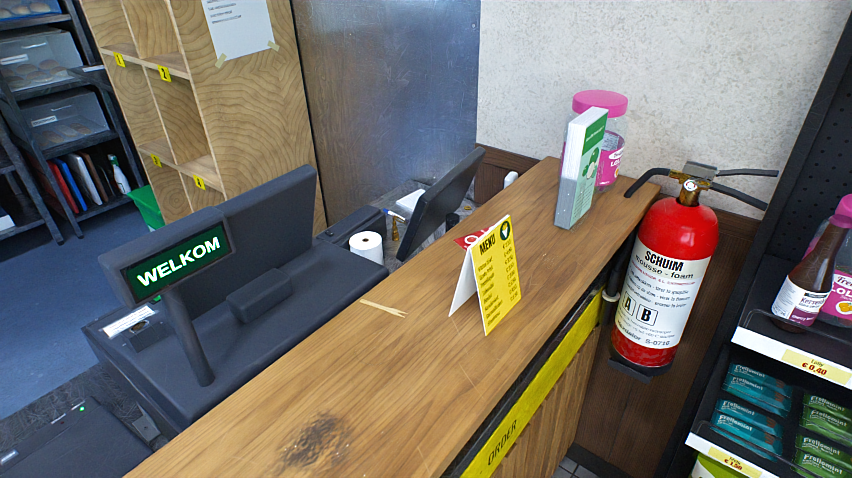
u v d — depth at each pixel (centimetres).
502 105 126.1
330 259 92.4
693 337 121.8
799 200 90.6
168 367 71.3
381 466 55.7
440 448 57.4
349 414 61.6
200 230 57.9
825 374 75.7
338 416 61.4
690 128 100.4
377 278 87.3
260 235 75.6
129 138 309.3
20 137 295.0
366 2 138.8
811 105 82.4
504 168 134.8
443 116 140.1
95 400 74.7
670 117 101.8
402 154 158.0
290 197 75.8
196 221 58.1
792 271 77.4
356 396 63.9
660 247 97.7
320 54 160.9
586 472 170.4
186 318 61.4
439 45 129.9
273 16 155.0
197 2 135.5
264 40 155.1
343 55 154.4
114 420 70.0
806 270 75.0
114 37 176.3
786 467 88.1
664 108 101.8
